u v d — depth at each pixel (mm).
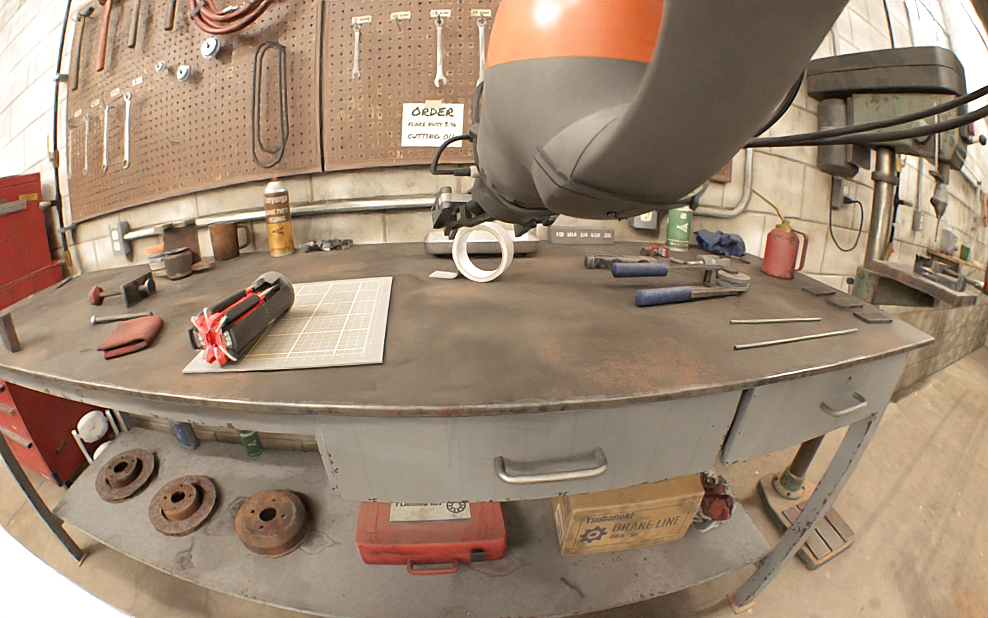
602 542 758
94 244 875
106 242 877
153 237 895
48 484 792
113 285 657
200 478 896
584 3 123
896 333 350
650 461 352
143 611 547
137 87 691
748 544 690
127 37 612
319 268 697
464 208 399
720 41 79
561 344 374
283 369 322
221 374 305
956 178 877
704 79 93
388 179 901
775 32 68
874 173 610
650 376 308
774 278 639
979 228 1003
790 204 959
